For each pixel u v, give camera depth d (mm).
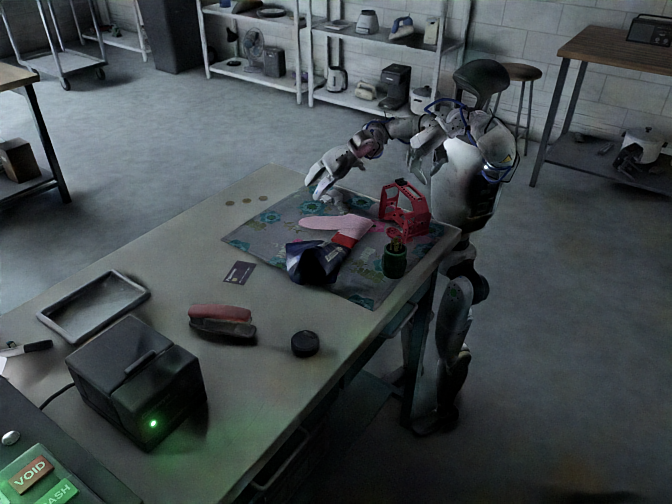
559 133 3878
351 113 4447
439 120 1241
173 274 1247
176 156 3747
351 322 1121
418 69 4284
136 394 816
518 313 2446
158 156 3744
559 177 3549
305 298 1182
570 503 1707
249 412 932
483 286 1540
